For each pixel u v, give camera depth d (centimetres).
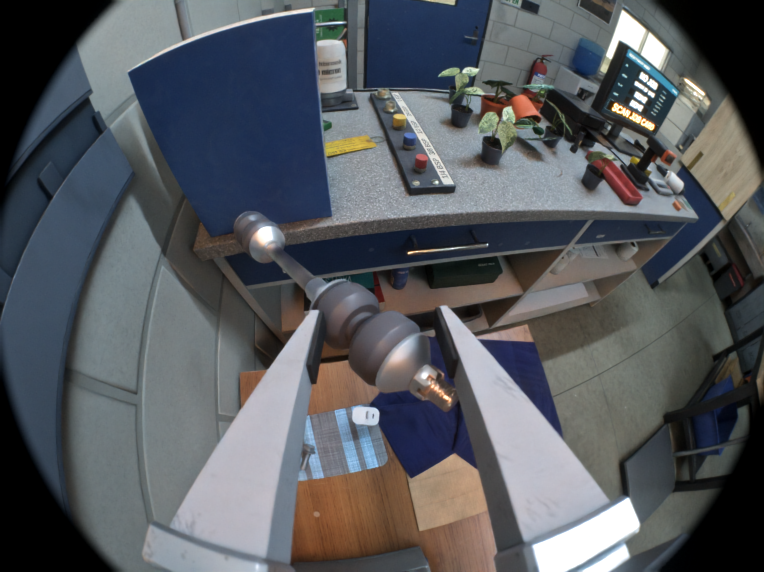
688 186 102.4
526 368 52.4
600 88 57.2
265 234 18.6
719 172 70.2
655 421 103.5
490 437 5.9
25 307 6.7
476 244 51.0
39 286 8.4
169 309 31.0
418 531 35.7
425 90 71.5
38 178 7.2
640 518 65.9
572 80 157.2
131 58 15.2
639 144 81.0
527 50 154.3
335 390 49.0
